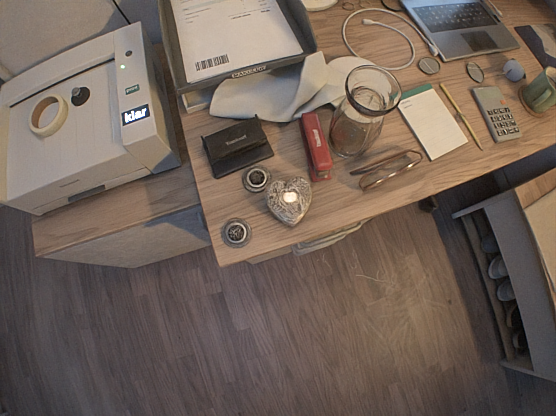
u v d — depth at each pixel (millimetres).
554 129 563
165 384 1045
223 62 501
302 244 596
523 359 969
